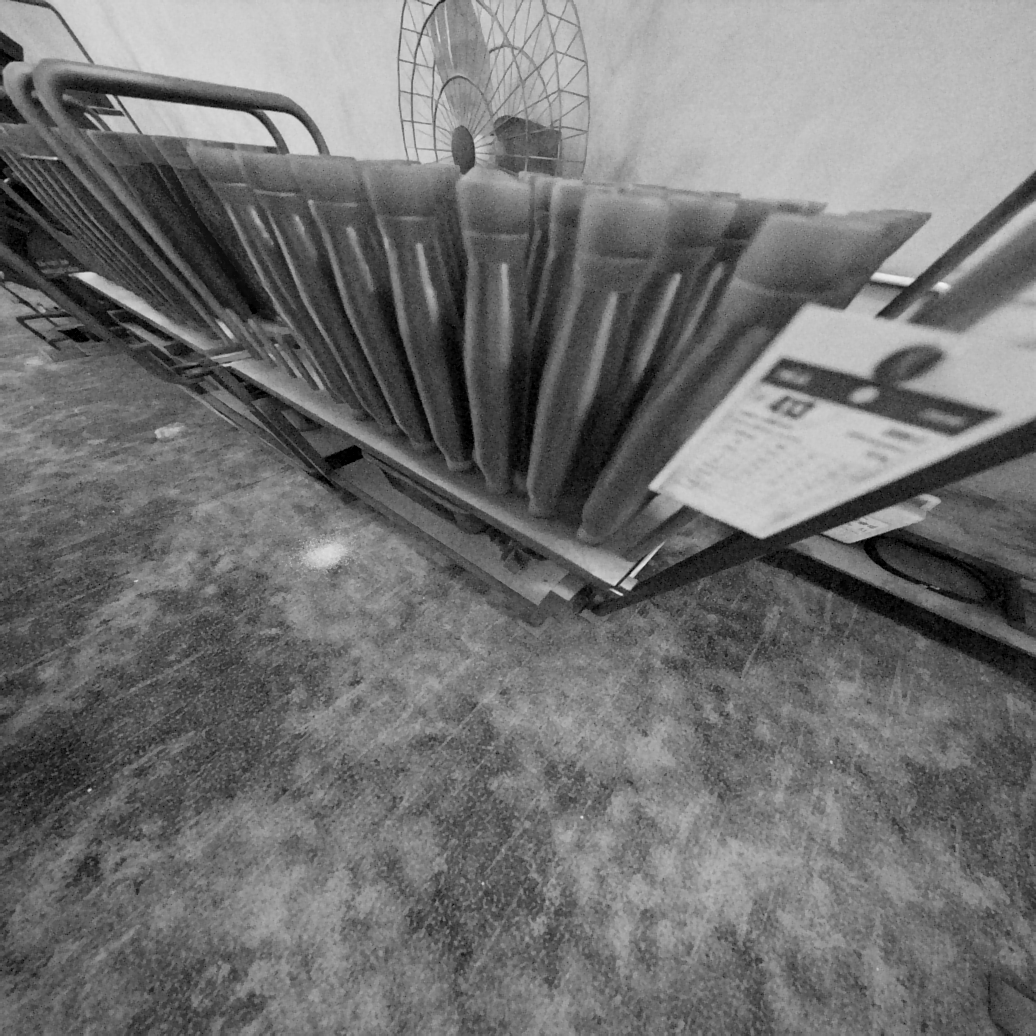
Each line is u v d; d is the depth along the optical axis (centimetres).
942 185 59.9
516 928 57.9
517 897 60.4
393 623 94.0
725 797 72.0
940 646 99.5
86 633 87.0
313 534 113.7
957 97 53.3
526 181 35.7
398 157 114.7
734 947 57.9
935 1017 54.3
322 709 78.6
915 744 81.2
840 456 15.2
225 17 112.2
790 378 13.9
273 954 54.5
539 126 71.4
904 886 64.4
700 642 95.7
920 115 56.2
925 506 85.1
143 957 53.5
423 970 54.3
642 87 71.4
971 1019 54.3
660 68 68.1
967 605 90.6
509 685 84.7
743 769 75.6
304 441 95.3
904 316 74.8
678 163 77.0
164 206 60.8
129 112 184.4
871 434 13.8
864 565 98.1
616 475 27.5
